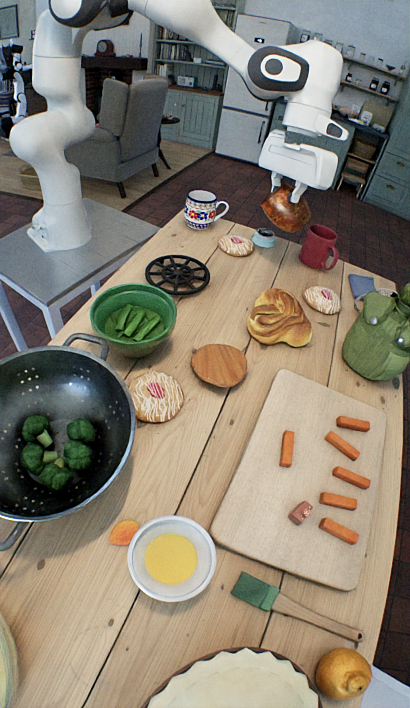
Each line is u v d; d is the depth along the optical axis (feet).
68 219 2.711
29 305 6.023
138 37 10.260
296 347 2.167
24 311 5.908
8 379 1.392
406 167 10.281
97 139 7.771
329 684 0.859
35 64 1.630
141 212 8.775
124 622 1.099
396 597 3.499
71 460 1.305
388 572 1.300
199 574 1.157
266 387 1.929
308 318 2.370
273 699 0.771
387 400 1.983
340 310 2.489
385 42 8.415
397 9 7.266
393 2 7.122
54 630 1.005
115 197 9.246
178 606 1.153
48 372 1.499
